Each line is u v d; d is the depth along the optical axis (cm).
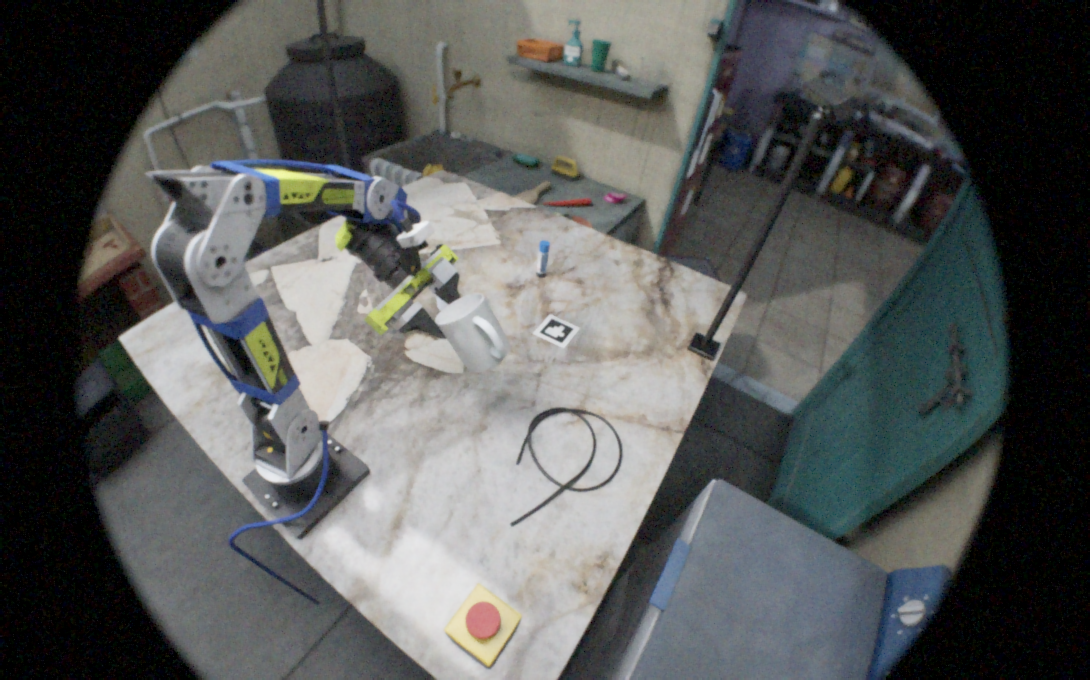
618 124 161.0
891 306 140.4
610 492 65.0
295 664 109.3
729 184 391.3
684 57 133.0
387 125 190.5
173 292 34.9
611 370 83.1
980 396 62.3
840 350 234.5
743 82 422.9
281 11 170.6
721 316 82.3
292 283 92.1
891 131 330.4
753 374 212.9
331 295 90.5
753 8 371.1
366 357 79.2
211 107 165.0
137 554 120.0
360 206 50.4
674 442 72.7
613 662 67.0
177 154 166.7
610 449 70.4
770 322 245.2
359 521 57.8
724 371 212.4
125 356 171.8
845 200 384.9
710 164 322.0
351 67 169.2
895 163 350.4
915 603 53.7
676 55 133.9
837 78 366.2
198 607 114.2
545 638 50.1
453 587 53.3
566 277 103.5
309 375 74.8
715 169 415.7
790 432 188.7
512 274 102.2
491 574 54.9
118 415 128.5
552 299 97.0
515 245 111.4
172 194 31.1
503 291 97.2
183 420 65.0
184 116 156.0
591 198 168.1
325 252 101.4
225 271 34.3
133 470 141.2
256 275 93.0
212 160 183.3
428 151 206.5
